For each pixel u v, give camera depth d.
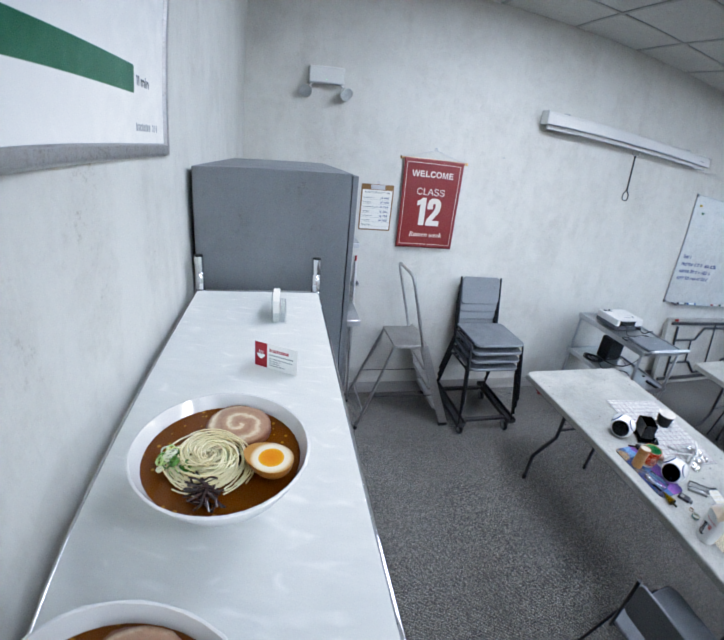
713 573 1.046
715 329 3.767
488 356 2.748
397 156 2.514
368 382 3.252
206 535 0.386
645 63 2.454
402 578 1.785
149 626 0.233
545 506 2.249
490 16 2.203
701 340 3.760
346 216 1.100
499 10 2.192
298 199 1.057
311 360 0.750
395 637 0.307
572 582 1.765
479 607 1.653
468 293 2.932
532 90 2.451
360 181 2.546
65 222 0.417
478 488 2.372
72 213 0.432
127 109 0.560
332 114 2.336
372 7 2.094
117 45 0.488
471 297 2.943
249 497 0.364
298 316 0.937
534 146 2.626
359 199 2.597
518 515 2.181
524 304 3.190
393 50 2.223
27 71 0.298
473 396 3.349
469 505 2.241
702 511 1.312
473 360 2.680
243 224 1.060
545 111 2.460
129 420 0.537
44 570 0.338
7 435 0.310
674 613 1.163
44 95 0.336
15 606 0.275
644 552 1.908
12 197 0.314
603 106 2.565
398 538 2.002
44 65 0.324
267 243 1.094
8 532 0.291
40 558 0.335
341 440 0.548
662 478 1.497
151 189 0.722
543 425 3.023
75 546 0.345
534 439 2.853
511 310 3.193
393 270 2.861
